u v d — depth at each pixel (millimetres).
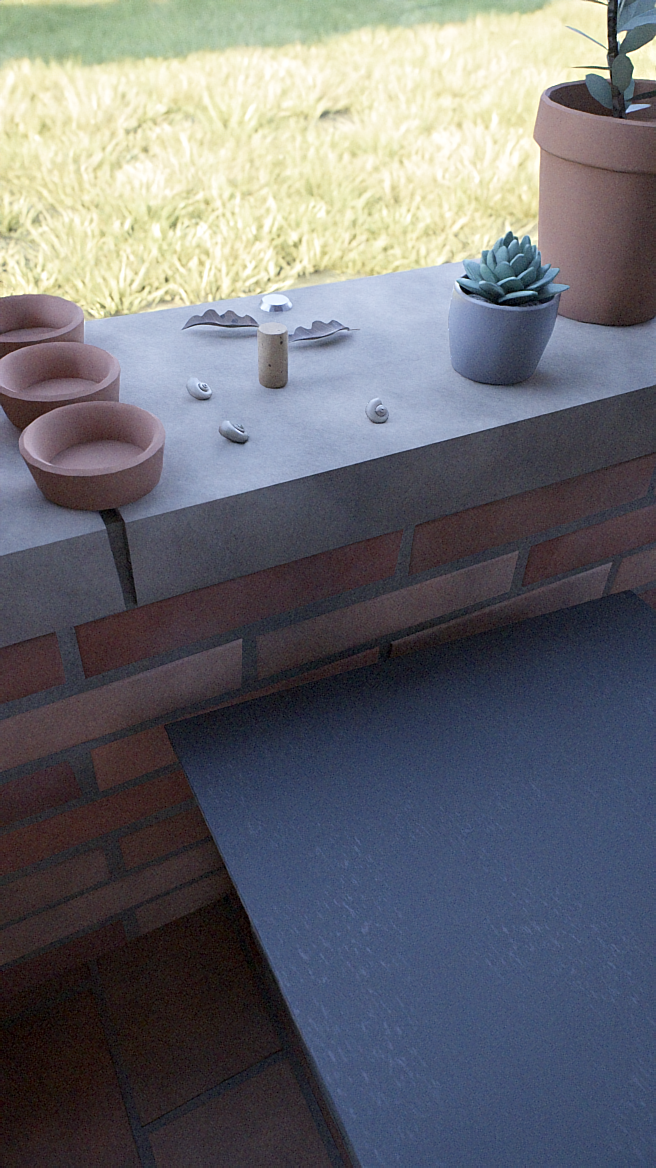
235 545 542
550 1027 469
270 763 591
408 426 584
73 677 581
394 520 600
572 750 636
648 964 506
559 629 752
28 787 628
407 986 477
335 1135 726
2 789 616
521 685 687
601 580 840
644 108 734
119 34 4648
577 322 732
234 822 549
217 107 3236
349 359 663
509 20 5709
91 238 2111
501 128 3275
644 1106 443
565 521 744
